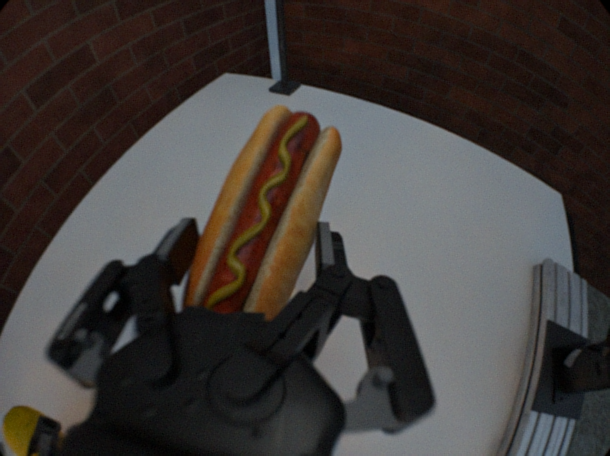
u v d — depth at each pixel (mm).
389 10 730
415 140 452
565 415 146
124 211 376
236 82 588
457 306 287
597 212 756
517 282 296
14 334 240
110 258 329
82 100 436
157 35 532
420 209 366
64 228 362
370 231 348
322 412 55
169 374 55
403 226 351
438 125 1071
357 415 59
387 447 205
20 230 382
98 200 393
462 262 319
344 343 272
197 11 594
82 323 67
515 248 326
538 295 267
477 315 278
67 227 363
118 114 566
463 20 610
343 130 463
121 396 50
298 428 51
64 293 294
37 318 265
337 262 114
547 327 216
